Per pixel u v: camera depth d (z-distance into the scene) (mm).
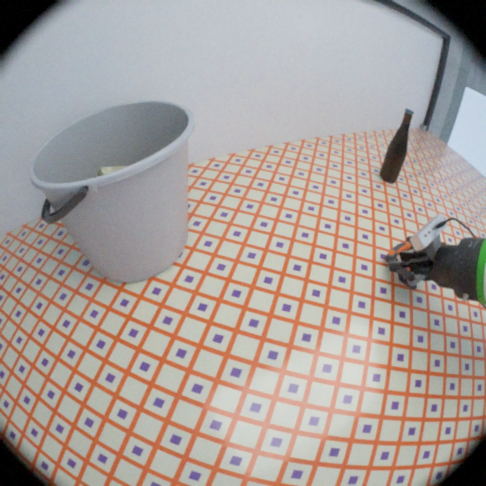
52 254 519
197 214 605
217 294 477
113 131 484
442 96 1255
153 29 427
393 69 770
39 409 302
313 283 496
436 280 379
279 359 403
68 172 446
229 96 640
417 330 426
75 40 357
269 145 817
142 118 478
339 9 529
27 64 328
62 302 445
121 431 310
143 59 472
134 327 427
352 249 552
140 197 347
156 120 476
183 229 494
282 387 373
